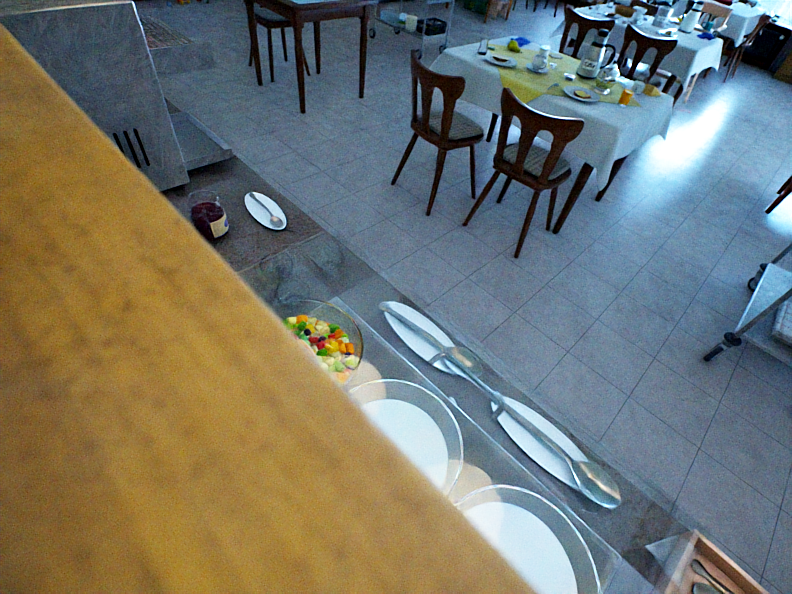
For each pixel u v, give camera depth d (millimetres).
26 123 159
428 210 2544
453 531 80
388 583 73
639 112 2162
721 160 3731
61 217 126
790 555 1448
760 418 1838
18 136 152
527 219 2259
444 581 74
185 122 1138
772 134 4376
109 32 703
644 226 2804
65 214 127
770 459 1703
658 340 2088
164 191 968
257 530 76
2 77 182
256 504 79
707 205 3120
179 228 129
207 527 75
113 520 74
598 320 2131
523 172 2132
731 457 1687
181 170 940
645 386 1879
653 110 2219
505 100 1974
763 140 4217
